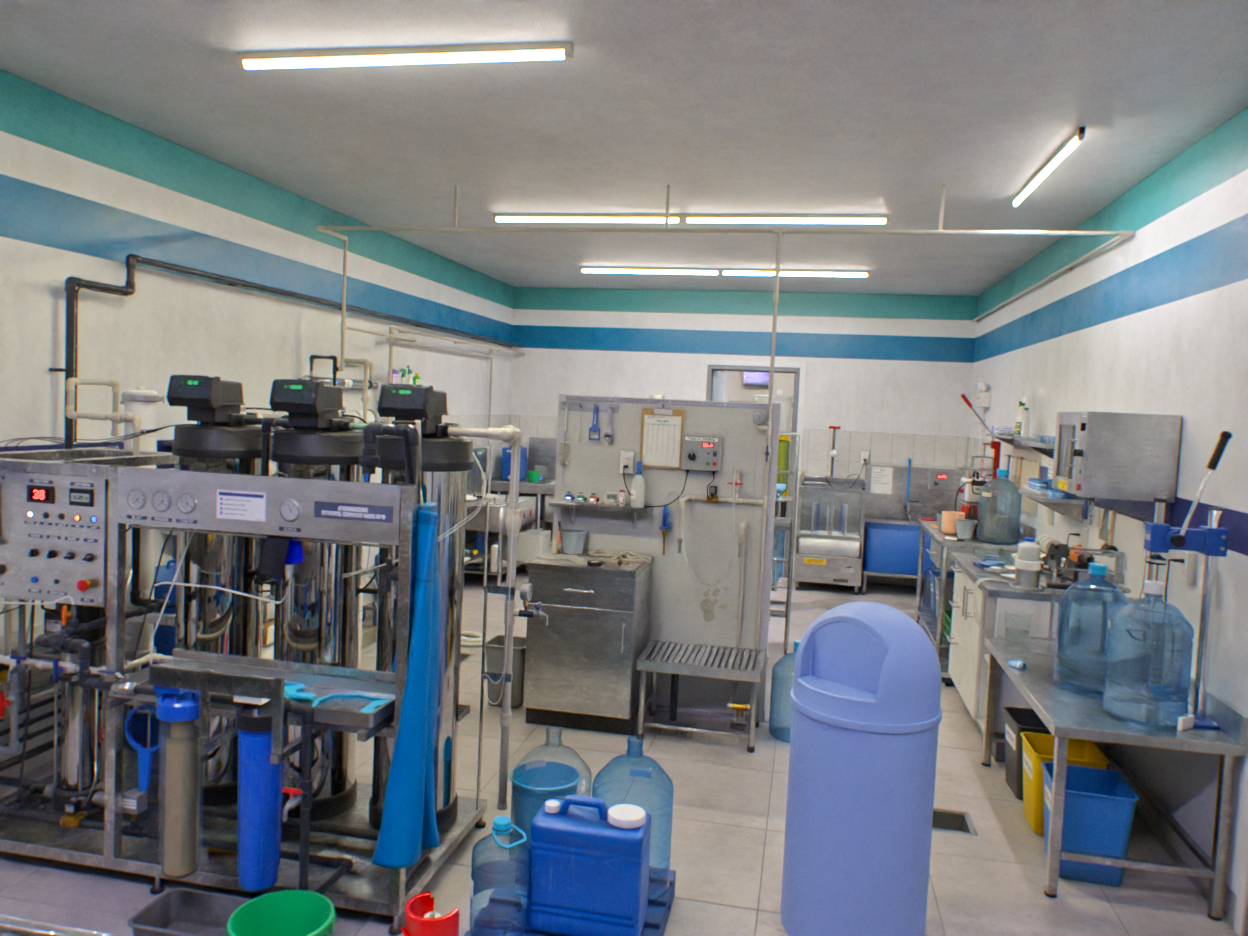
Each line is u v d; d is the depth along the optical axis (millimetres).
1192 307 3712
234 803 3447
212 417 3342
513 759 4244
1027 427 6016
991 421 7713
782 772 4234
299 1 2789
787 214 5466
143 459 3428
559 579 4595
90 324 4031
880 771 2727
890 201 5040
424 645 2757
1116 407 4570
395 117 3916
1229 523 3282
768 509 4844
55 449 3882
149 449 3730
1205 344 3568
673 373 9333
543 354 9596
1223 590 3299
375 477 6769
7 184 3582
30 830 3172
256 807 2625
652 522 4975
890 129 3777
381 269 6680
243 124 4121
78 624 2952
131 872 3118
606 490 5018
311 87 3579
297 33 3041
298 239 5598
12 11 2965
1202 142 3705
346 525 2789
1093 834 3314
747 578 4887
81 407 4008
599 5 2722
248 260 5120
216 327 4879
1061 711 3334
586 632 4580
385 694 2996
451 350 7893
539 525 9049
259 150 4559
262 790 2626
